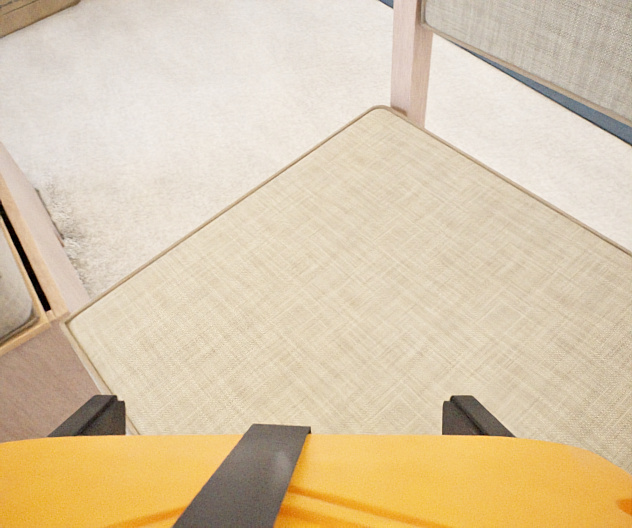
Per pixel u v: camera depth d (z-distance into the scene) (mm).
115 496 67
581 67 490
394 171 624
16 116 1593
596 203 1158
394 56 655
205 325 539
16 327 711
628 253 529
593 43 471
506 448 84
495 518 64
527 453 82
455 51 1506
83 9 1894
